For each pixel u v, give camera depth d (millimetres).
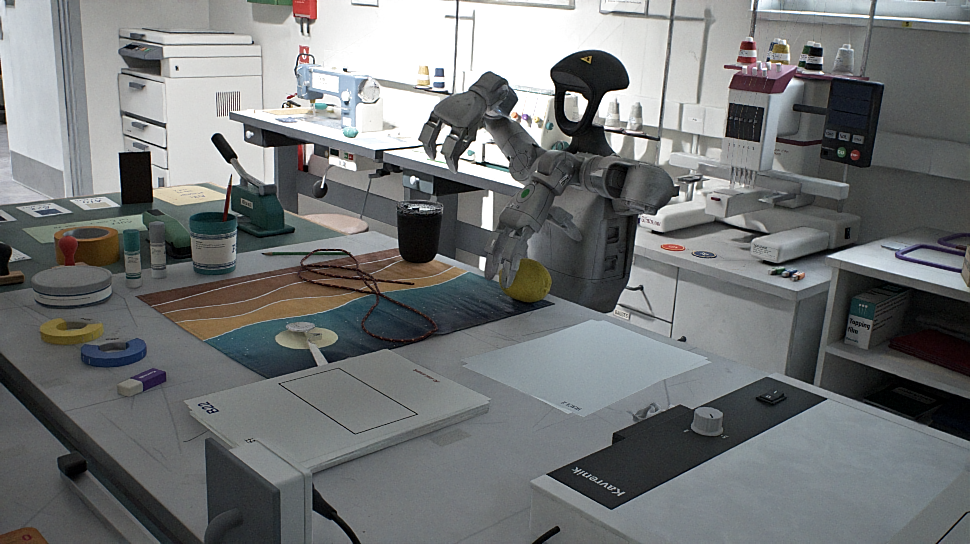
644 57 3552
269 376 1236
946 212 2838
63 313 1423
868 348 2504
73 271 1508
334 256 1784
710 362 1361
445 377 1265
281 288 1584
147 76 5320
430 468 1026
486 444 1086
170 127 5253
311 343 1341
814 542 812
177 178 5356
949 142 2768
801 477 922
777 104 2702
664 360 1355
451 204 4023
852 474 933
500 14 4066
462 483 999
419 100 4559
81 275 1491
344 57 4869
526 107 3497
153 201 2215
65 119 5614
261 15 5479
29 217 2021
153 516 993
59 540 864
